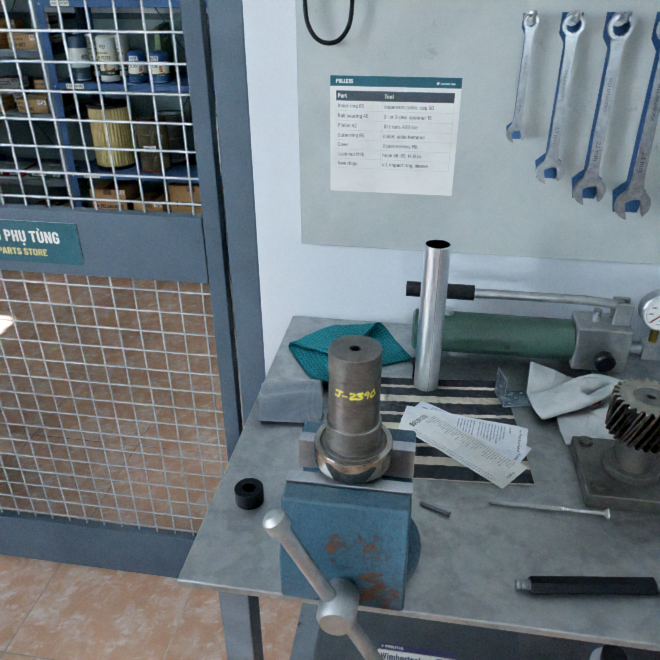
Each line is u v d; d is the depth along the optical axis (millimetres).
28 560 1845
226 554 760
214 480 2130
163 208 3411
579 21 941
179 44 3378
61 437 2327
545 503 831
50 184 3421
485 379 1080
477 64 991
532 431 959
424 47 991
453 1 954
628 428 796
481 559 753
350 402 591
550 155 1012
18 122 3732
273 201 1176
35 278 3518
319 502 608
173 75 3309
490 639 1272
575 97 992
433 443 933
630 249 1094
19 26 3293
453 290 1080
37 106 3252
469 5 954
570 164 1041
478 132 1040
